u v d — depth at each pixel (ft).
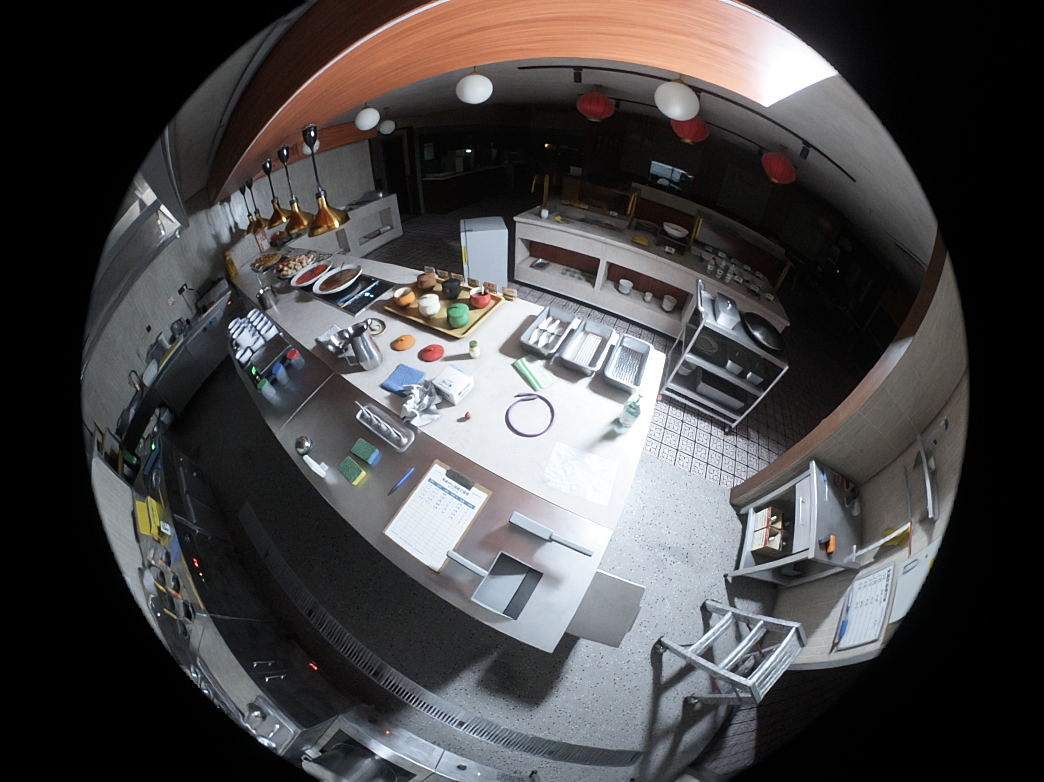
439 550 2.326
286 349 3.591
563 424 3.338
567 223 7.940
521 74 4.493
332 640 3.008
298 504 4.829
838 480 2.632
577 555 2.373
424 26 0.524
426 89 5.332
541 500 2.738
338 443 2.967
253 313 4.464
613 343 4.319
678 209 10.990
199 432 5.291
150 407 3.294
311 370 3.701
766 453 6.208
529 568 2.271
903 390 1.164
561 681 3.056
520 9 0.441
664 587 4.253
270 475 5.115
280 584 3.438
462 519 2.552
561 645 3.597
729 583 4.054
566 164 22.442
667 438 6.577
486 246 8.115
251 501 4.510
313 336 4.231
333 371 3.707
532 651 3.515
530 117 20.867
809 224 13.663
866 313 13.216
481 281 9.116
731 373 5.703
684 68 0.870
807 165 3.199
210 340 6.294
